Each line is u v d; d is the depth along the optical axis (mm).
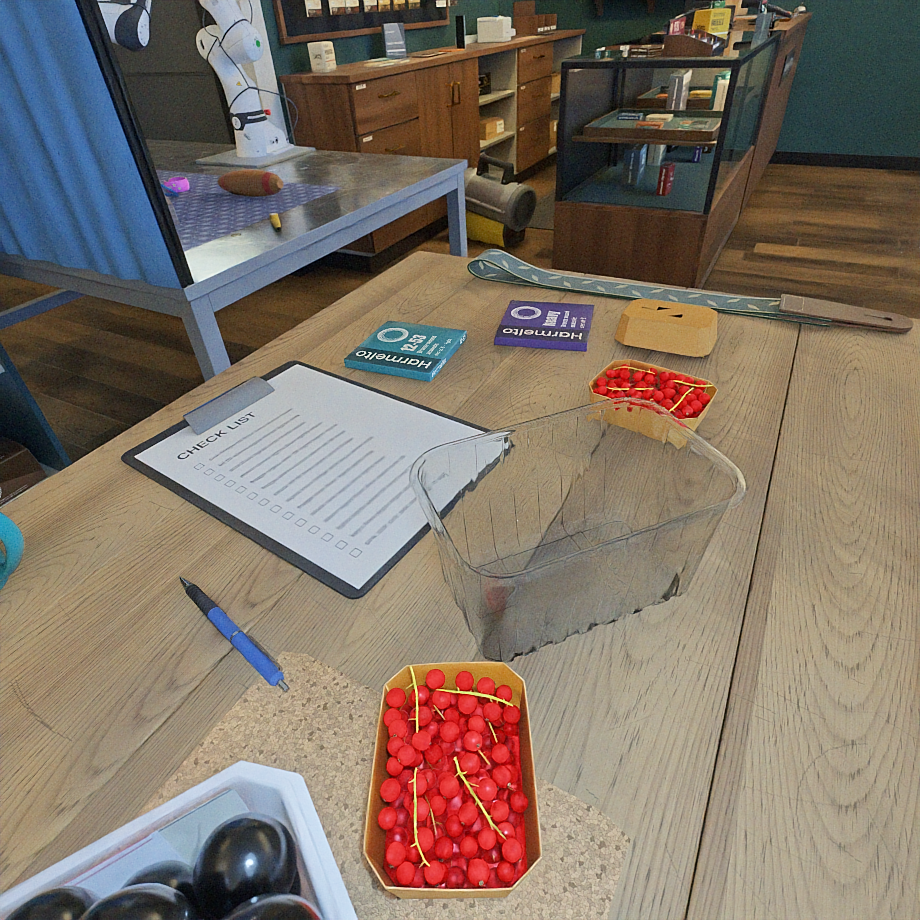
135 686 375
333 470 533
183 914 169
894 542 439
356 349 702
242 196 1727
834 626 385
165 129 3150
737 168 2738
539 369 667
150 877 198
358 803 310
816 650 372
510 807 293
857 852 285
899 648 370
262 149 2124
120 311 2907
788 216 3557
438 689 318
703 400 548
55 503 523
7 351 2611
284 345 747
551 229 3567
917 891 272
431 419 590
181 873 202
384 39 3121
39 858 300
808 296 2651
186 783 322
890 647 371
